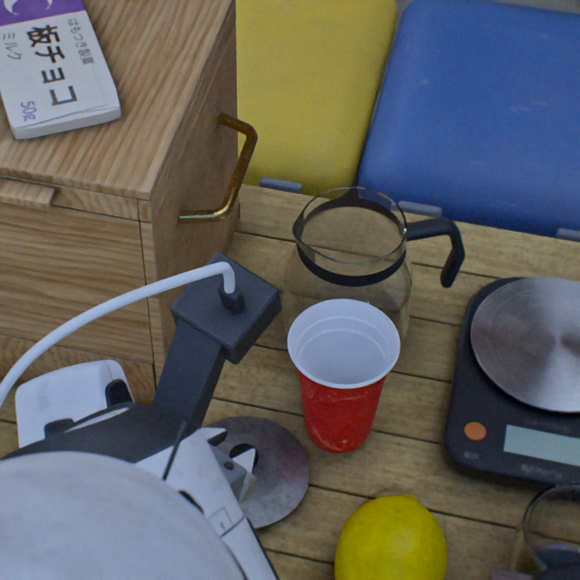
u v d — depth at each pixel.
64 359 0.957
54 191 0.808
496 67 1.545
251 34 1.588
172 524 0.283
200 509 0.345
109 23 0.907
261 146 1.459
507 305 1.015
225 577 0.285
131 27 0.904
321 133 1.467
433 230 0.966
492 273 1.078
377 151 1.461
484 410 0.957
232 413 0.981
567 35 1.588
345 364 0.957
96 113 0.827
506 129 1.470
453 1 1.643
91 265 0.862
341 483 0.938
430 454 0.956
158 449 0.528
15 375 0.608
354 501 0.928
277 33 1.589
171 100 0.851
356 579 0.825
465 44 1.575
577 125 1.474
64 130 0.828
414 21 1.622
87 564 0.230
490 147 1.449
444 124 1.475
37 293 0.902
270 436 0.952
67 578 0.221
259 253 1.093
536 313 1.010
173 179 0.849
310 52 1.564
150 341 0.912
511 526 0.915
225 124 0.953
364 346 0.934
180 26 0.905
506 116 1.485
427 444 0.962
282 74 1.536
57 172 0.804
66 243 0.851
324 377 0.964
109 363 0.665
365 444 0.961
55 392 0.669
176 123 0.836
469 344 1.000
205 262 1.007
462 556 0.898
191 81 0.864
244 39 1.581
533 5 2.556
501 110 1.492
